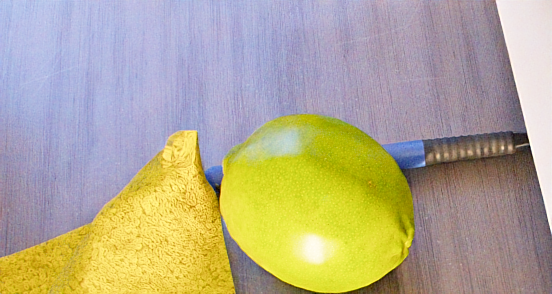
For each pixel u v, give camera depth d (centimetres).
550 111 41.1
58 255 39.2
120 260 37.7
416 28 45.4
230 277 38.8
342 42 44.9
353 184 35.6
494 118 43.6
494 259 40.7
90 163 41.7
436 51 44.9
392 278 40.1
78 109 42.8
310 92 43.7
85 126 42.5
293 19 45.4
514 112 43.7
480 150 41.9
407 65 44.5
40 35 44.4
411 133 43.0
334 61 44.5
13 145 41.9
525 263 40.7
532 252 40.9
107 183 41.3
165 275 38.1
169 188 38.6
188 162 39.0
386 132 43.0
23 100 42.9
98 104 43.0
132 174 41.6
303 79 44.0
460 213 41.5
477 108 43.7
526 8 43.3
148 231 38.2
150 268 37.9
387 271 37.4
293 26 45.2
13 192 40.9
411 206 37.6
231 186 36.3
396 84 44.1
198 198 39.3
